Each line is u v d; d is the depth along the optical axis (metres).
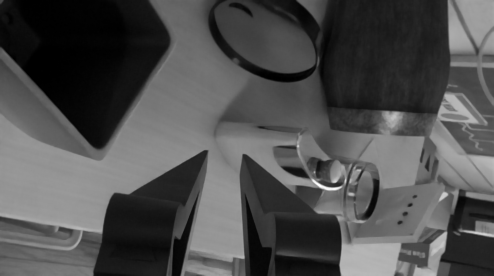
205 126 0.474
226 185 0.515
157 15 0.291
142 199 0.160
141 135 0.417
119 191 0.411
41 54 0.327
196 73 0.451
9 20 0.311
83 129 0.293
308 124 0.613
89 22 0.315
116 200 0.158
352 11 0.541
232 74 0.489
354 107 0.561
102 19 0.309
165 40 0.304
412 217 0.722
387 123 0.555
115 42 0.319
